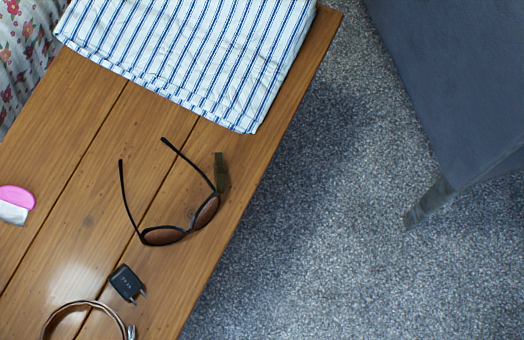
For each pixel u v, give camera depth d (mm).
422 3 1070
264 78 1040
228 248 1498
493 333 1406
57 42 1215
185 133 1044
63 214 1023
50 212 1032
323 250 1482
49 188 1035
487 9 900
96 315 979
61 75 1085
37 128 1063
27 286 997
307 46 1070
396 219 1489
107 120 1059
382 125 1550
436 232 1474
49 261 1005
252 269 1482
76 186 1033
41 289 994
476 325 1413
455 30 998
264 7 1029
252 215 1514
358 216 1497
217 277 1483
